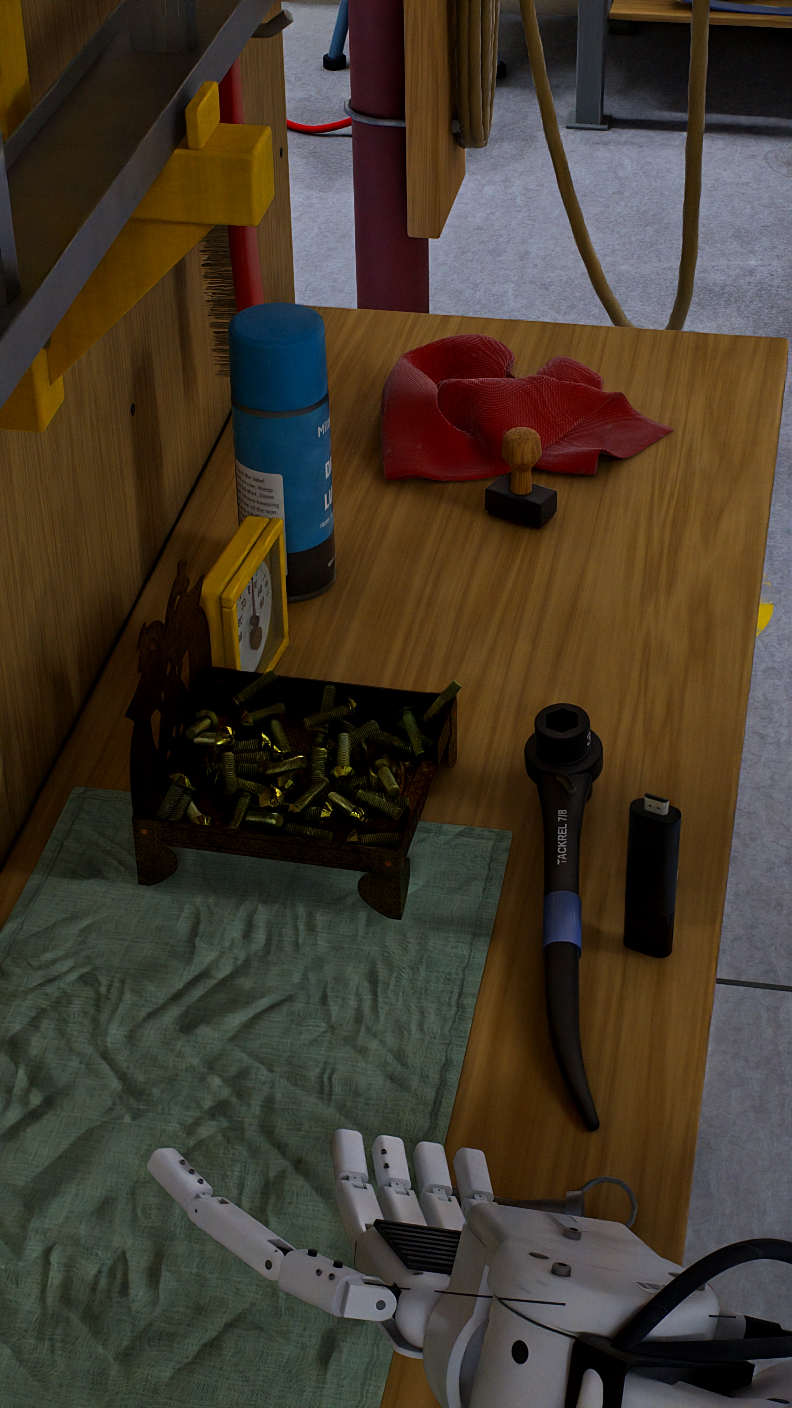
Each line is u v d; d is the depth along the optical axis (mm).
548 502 1720
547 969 1310
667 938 1337
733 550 1698
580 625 1622
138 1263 1167
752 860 2745
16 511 1394
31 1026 1306
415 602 1649
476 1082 1266
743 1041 2501
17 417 1295
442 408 1817
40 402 1289
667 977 1331
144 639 1353
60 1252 1173
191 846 1378
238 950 1354
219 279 1811
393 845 1374
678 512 1742
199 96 1186
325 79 4779
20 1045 1294
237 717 1467
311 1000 1319
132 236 1238
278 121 1953
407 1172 1066
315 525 1624
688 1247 2273
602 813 1453
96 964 1346
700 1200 2321
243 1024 1304
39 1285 1156
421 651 1600
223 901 1390
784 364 1931
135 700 1350
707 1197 2324
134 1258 1169
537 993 1322
